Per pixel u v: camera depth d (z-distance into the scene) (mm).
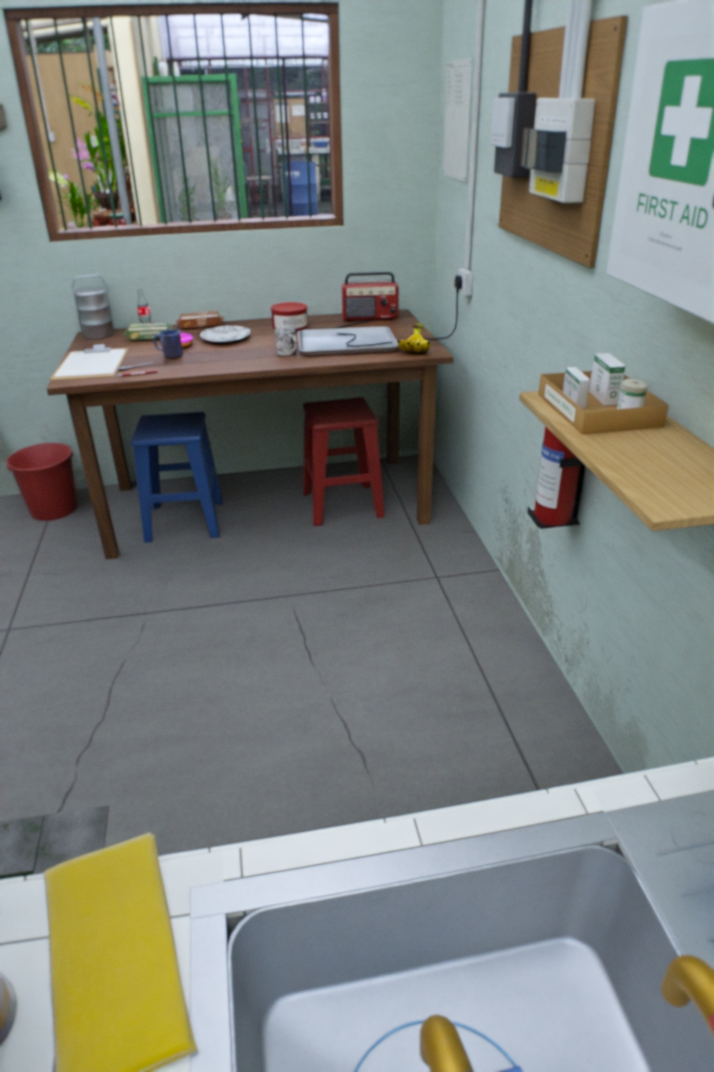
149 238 2838
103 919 704
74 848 1725
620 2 1500
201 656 2330
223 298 3019
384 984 810
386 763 1951
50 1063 599
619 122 1573
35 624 2475
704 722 1521
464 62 2451
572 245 1830
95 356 2659
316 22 6526
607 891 794
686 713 1587
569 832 794
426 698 2160
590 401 1589
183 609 2543
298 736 2036
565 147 1686
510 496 2535
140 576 2719
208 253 2912
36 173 2654
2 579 2709
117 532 2994
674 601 1590
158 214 4602
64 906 715
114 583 2682
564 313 1961
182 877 755
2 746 2005
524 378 2290
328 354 2630
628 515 1748
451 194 2784
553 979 811
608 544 1865
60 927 698
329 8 2557
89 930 694
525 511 2411
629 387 1452
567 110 1652
